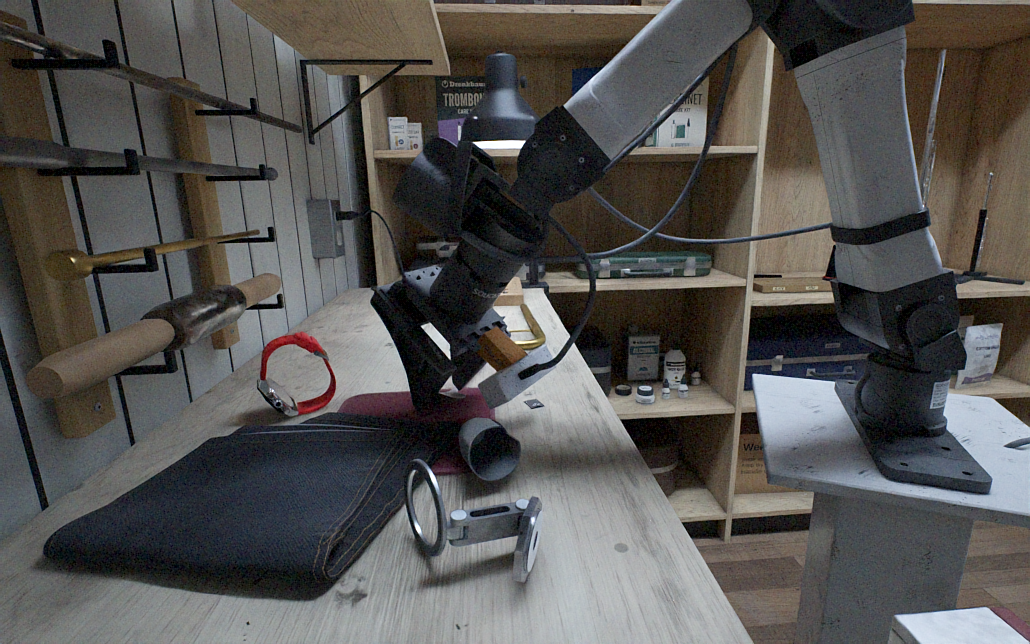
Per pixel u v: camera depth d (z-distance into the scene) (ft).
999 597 4.545
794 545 5.247
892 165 1.300
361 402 1.736
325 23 2.389
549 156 1.256
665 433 5.564
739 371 4.841
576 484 1.254
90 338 1.287
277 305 1.981
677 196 5.798
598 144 1.267
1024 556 5.037
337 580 0.958
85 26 1.422
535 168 1.259
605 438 1.481
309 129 3.118
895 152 1.293
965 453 1.352
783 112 5.677
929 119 4.973
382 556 1.018
